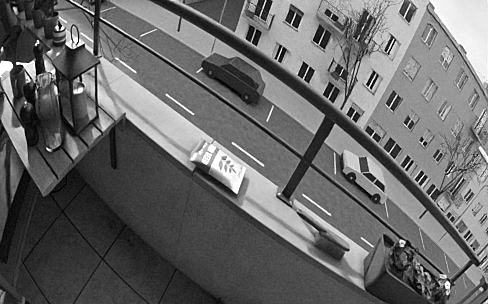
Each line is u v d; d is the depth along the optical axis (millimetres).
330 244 828
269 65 692
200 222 944
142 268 1169
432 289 711
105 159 1043
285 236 793
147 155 884
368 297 778
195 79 828
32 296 724
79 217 1141
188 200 908
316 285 869
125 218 1238
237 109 819
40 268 835
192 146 874
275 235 793
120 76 944
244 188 854
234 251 950
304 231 843
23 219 753
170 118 916
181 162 805
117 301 989
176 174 865
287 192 902
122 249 1175
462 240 643
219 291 1184
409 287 661
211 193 814
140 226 1195
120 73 957
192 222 967
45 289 794
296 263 846
